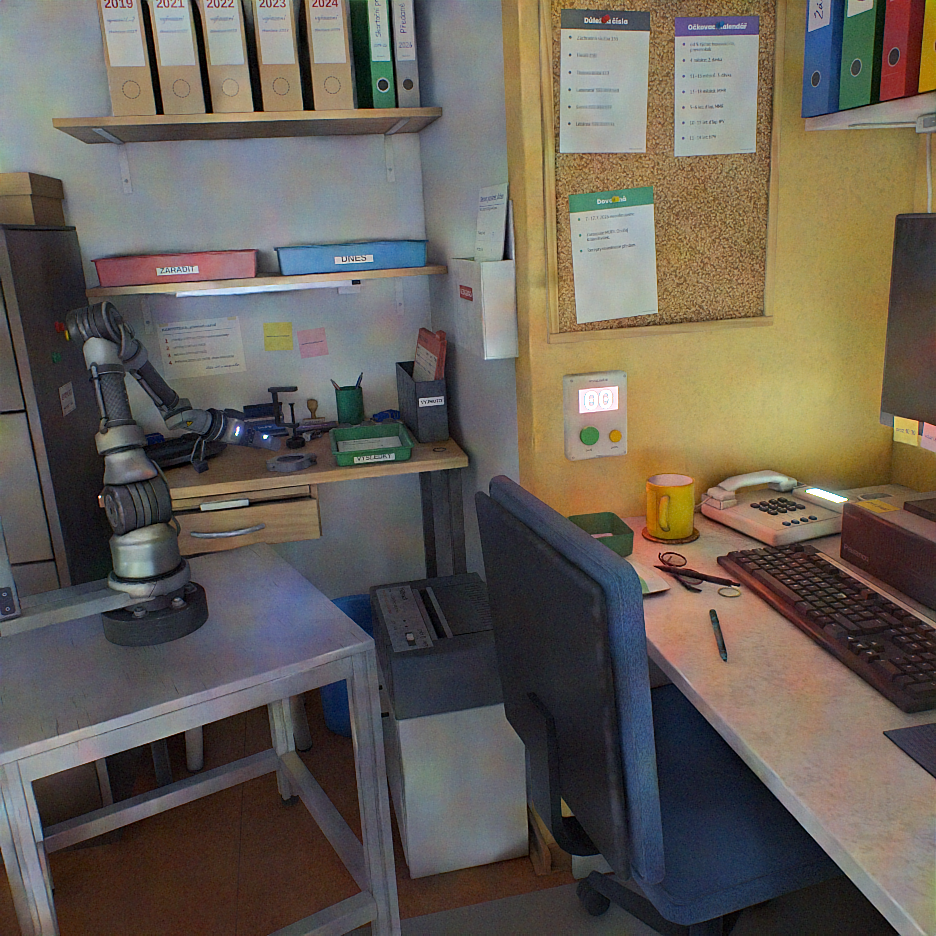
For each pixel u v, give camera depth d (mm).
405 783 1654
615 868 1054
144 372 1585
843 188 1522
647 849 1028
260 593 1581
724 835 1141
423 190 2294
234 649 1372
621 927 1587
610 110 1388
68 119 1781
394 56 1937
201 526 1855
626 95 1387
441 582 1916
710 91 1415
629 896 1531
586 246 1436
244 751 2196
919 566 1139
